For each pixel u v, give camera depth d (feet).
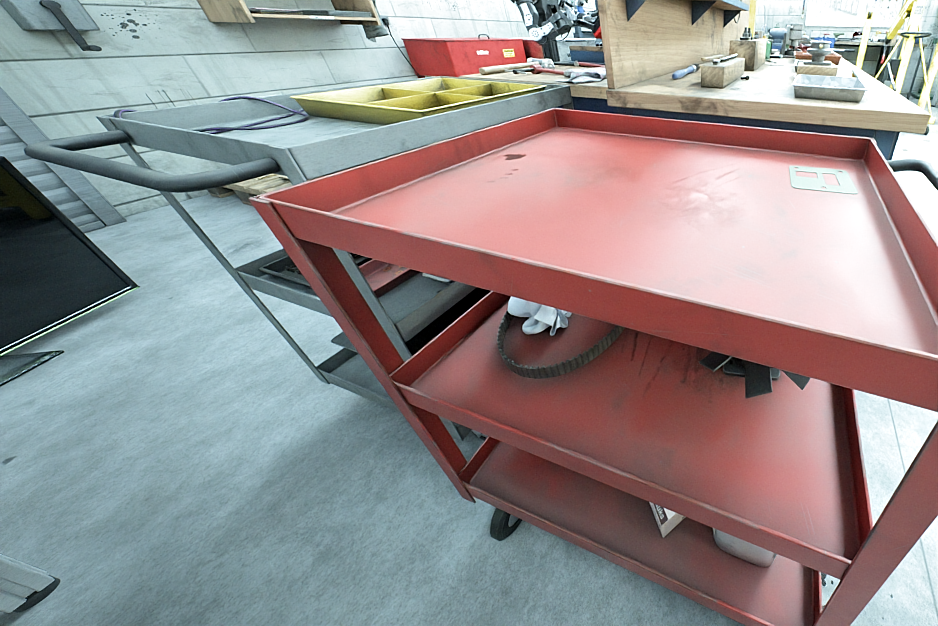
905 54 10.874
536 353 1.854
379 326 1.509
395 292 2.248
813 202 1.455
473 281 0.937
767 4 19.522
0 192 3.219
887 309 0.896
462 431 2.373
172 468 2.527
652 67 3.038
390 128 1.697
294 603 1.953
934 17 17.589
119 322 3.726
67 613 1.903
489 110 2.235
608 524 1.945
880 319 0.864
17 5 4.553
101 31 5.300
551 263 1.041
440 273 0.969
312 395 3.043
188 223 2.026
